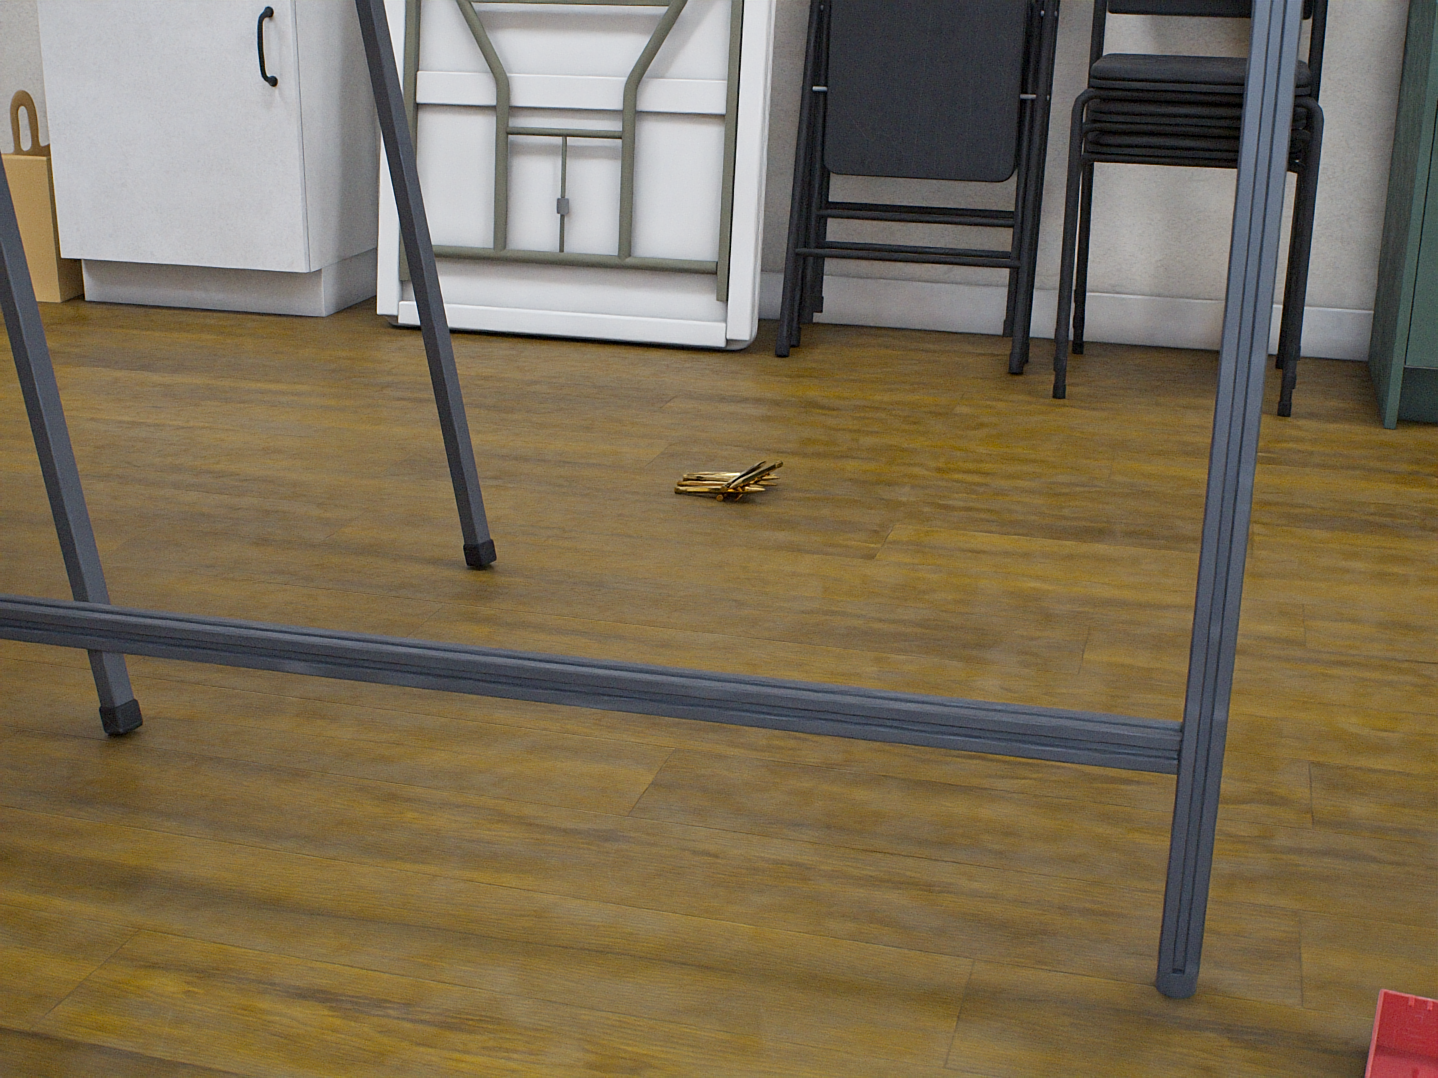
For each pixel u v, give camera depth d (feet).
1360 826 5.406
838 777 5.692
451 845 5.253
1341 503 8.411
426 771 5.703
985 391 10.322
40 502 8.240
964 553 7.700
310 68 11.508
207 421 9.569
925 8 10.724
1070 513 8.229
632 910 4.921
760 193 10.983
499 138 11.245
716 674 4.659
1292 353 9.554
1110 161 9.768
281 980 4.575
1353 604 7.168
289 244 11.698
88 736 5.913
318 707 6.151
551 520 8.064
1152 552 7.735
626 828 5.362
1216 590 4.213
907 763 5.791
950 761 5.807
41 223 12.307
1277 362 10.914
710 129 11.002
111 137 11.810
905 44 10.797
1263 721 6.113
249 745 5.865
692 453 9.081
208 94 11.528
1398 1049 4.312
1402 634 6.869
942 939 4.794
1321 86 10.744
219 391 10.166
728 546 7.756
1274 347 11.246
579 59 11.151
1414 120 9.556
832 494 8.464
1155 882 5.085
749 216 10.944
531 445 9.191
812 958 4.702
